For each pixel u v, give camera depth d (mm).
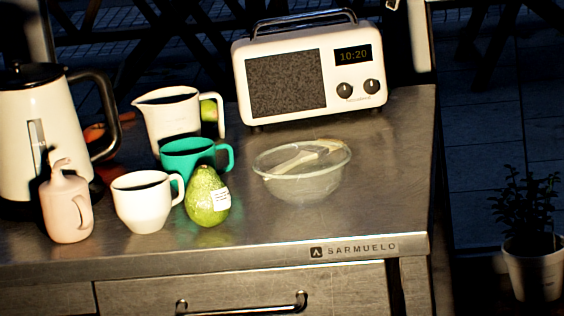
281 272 2472
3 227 2650
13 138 2634
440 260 3143
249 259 2462
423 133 2819
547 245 3301
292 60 2888
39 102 2620
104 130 2854
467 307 3310
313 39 2890
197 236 2510
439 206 3106
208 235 2508
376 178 2646
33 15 3353
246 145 2876
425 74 3315
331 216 2518
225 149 2870
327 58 2896
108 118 2728
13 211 2657
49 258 2502
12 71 2664
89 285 2511
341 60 2899
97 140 2846
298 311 2491
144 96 2833
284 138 2885
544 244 3307
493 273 3446
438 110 3033
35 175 2641
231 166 2694
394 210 2508
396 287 2586
